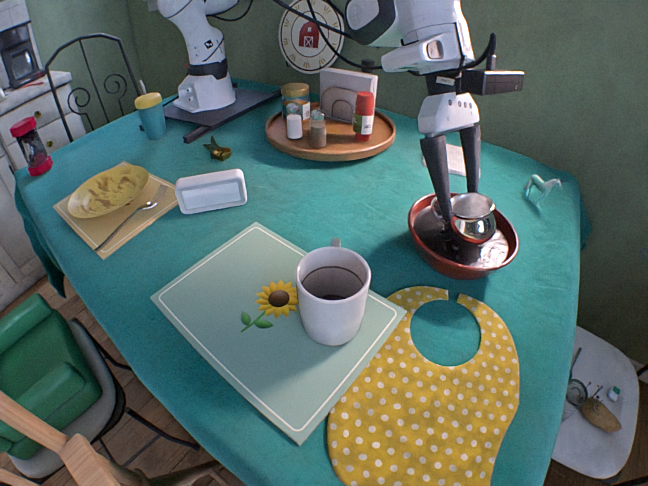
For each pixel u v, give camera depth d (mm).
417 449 295
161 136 817
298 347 381
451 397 336
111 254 493
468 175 459
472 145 434
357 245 523
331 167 699
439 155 383
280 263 483
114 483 231
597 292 968
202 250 507
